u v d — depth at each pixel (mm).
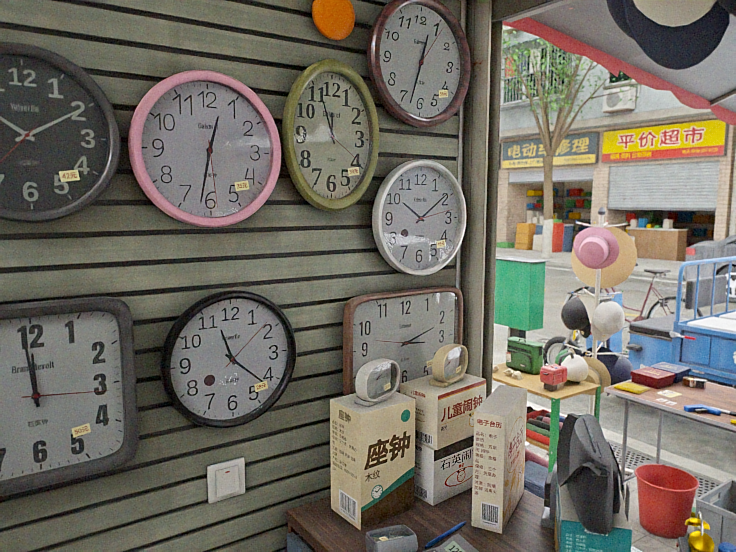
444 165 1579
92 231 1102
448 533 1272
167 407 1217
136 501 1201
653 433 4288
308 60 1318
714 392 3002
